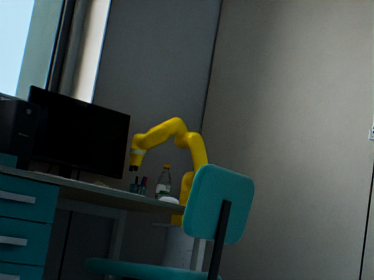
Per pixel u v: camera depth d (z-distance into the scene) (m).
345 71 4.135
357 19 4.164
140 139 3.815
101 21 4.078
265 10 4.534
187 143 3.962
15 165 2.961
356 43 4.135
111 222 4.094
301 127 4.215
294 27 4.388
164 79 4.378
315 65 4.252
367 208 3.888
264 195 4.254
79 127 3.694
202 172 3.145
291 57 4.355
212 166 3.190
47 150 3.555
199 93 4.602
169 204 3.525
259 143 4.350
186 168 4.527
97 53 4.041
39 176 2.981
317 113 4.177
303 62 4.301
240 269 4.237
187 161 4.532
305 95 4.246
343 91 4.115
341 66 4.156
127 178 4.175
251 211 4.280
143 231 4.272
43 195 3.023
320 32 4.281
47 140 3.558
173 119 3.997
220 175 3.244
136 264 3.165
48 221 3.043
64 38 4.095
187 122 4.527
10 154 3.166
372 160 3.930
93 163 3.741
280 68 4.381
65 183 3.076
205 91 4.642
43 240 3.026
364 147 3.972
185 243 3.957
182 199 4.024
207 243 4.402
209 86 4.649
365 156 3.958
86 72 4.057
